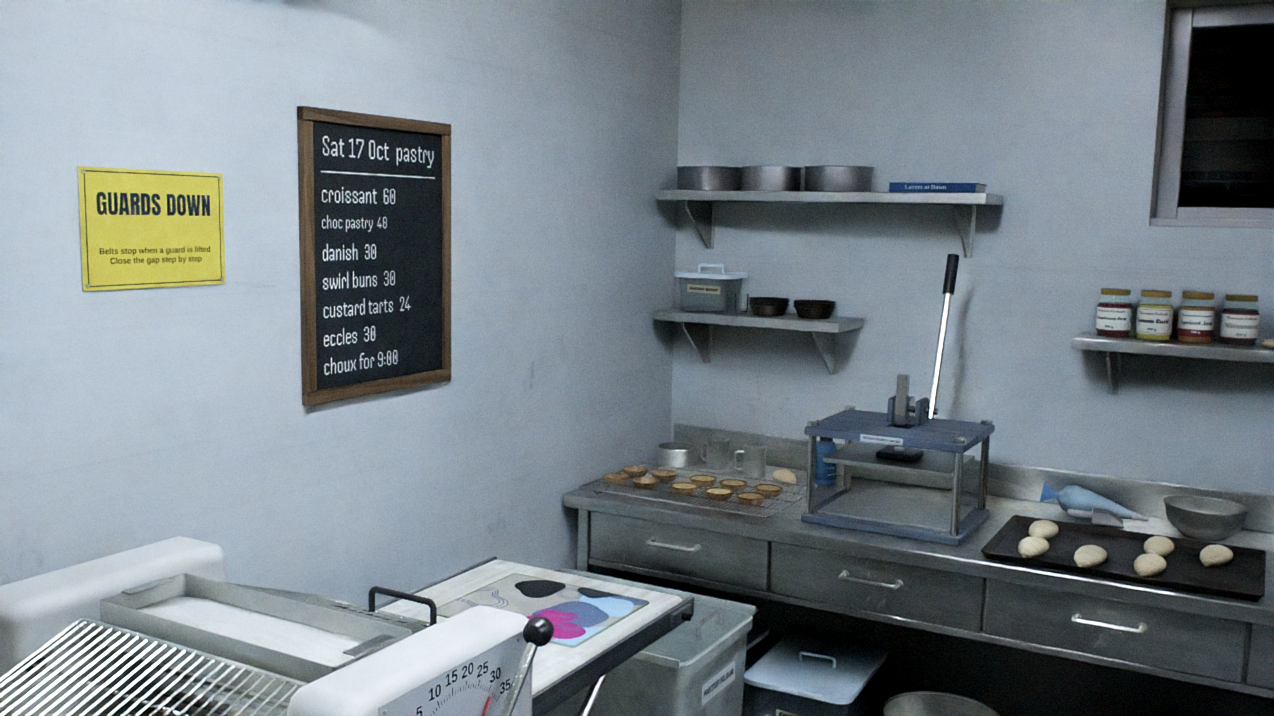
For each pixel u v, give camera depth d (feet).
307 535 7.959
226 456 7.279
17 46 5.876
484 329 9.563
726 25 11.923
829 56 11.413
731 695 9.328
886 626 11.721
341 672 4.715
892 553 9.201
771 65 11.723
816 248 11.683
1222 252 9.869
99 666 5.260
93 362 6.401
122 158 6.458
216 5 6.936
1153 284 10.163
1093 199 10.337
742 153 11.979
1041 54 10.431
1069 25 10.290
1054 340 10.626
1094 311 10.429
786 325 11.157
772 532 9.708
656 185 11.987
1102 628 8.563
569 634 7.121
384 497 8.632
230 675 5.209
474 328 9.441
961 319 11.030
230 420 7.284
